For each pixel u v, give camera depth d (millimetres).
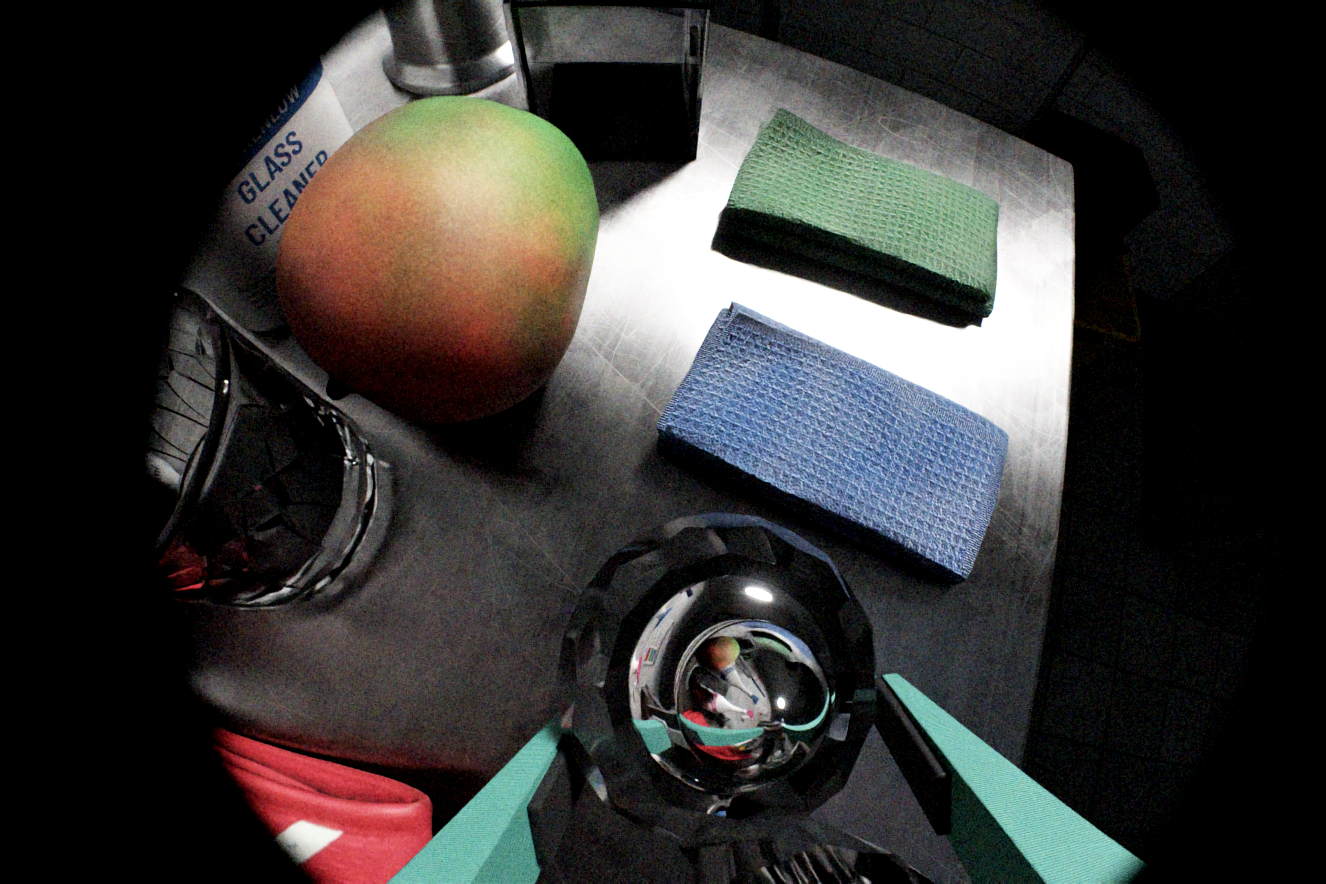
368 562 172
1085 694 1111
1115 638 1159
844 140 259
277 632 161
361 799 136
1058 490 215
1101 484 1275
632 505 190
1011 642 193
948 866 167
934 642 190
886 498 184
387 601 170
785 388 190
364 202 117
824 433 187
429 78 229
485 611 173
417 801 131
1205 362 1150
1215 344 1126
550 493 188
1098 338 959
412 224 120
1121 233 994
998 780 58
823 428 187
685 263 223
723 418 181
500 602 175
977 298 223
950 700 184
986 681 188
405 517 178
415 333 126
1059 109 1012
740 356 190
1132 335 986
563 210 152
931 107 278
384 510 178
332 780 141
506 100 240
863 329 225
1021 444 219
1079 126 925
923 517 184
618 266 219
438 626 170
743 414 183
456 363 135
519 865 59
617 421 199
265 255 158
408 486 182
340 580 169
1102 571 1205
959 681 187
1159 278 1303
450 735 161
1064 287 250
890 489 185
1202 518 1046
